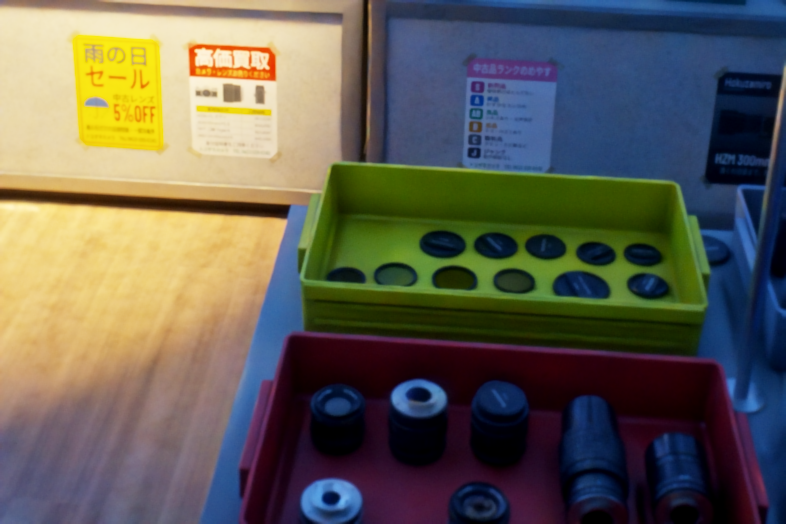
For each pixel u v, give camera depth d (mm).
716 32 2934
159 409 2577
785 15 2951
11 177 3233
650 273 1759
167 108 3130
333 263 1774
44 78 3122
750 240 1704
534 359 1479
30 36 3080
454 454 1438
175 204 3267
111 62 3090
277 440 1419
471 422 1427
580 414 1408
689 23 2930
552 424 1487
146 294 2928
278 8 2993
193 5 3006
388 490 1385
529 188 1847
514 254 1804
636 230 1858
